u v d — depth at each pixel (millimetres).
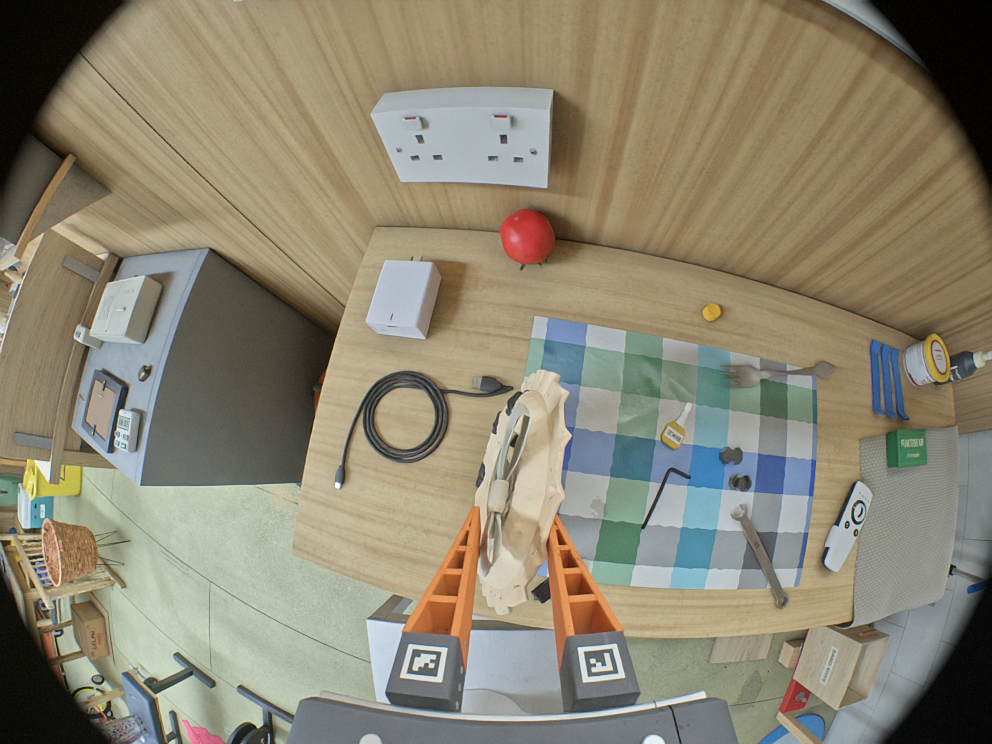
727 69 147
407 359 382
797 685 756
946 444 267
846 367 326
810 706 773
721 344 353
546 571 315
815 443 311
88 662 1033
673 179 266
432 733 55
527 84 207
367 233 458
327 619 1122
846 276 289
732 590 286
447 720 60
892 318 312
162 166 292
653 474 328
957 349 280
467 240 412
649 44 151
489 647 438
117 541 1273
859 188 179
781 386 332
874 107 109
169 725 938
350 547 338
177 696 1008
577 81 196
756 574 286
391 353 386
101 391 469
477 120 220
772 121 169
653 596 297
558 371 362
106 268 556
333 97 228
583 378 358
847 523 266
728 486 315
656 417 341
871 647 579
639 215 329
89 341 485
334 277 625
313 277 636
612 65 175
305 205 398
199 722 964
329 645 1092
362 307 404
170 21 110
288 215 423
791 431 319
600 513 324
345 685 1041
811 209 230
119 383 474
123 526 1293
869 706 562
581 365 362
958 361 238
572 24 151
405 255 416
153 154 266
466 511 338
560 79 197
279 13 139
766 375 332
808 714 760
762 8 95
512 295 388
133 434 434
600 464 336
